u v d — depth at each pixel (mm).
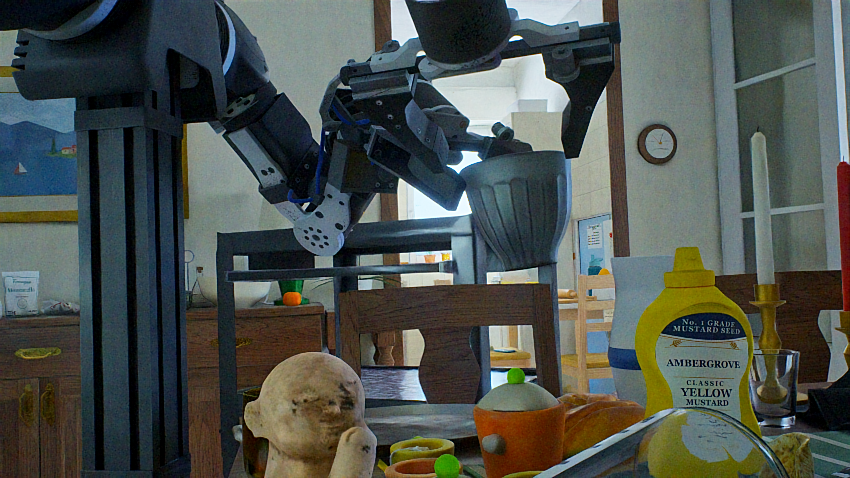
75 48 587
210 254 3029
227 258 1857
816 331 1590
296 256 2078
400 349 3115
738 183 3259
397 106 520
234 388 1840
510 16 485
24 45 611
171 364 648
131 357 627
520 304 1496
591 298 4477
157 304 640
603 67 471
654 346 642
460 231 1600
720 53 3329
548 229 570
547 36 468
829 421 832
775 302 1000
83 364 626
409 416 973
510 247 576
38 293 2924
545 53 472
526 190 561
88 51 585
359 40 3160
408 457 626
